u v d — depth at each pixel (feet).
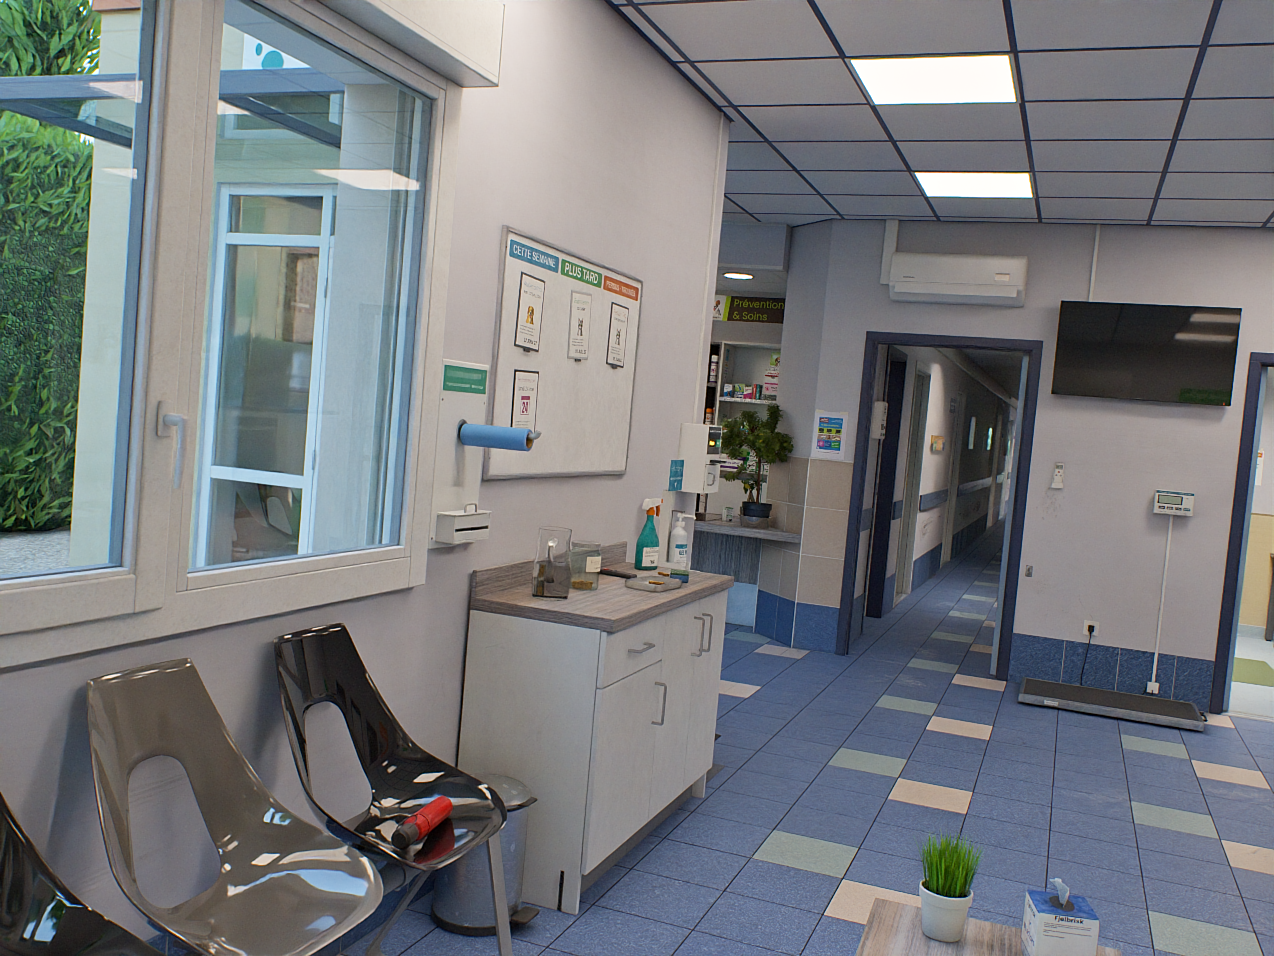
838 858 12.654
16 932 5.802
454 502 10.523
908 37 12.893
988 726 19.227
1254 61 12.703
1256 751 19.109
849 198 21.948
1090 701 20.960
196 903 6.889
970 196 20.749
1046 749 18.065
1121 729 19.835
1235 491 21.531
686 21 12.999
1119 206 20.595
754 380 32.090
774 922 10.872
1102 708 20.586
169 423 6.844
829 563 24.333
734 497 31.181
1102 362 22.072
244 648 8.061
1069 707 20.784
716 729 17.553
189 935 6.436
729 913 10.984
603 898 11.076
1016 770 16.736
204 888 7.922
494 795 8.811
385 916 10.148
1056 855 13.344
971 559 47.236
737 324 32.275
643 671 11.531
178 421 6.808
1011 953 7.448
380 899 7.018
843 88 15.001
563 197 12.097
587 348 12.949
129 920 7.289
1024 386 23.212
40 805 6.549
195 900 6.909
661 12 12.782
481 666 10.957
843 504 24.201
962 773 16.344
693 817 13.563
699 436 16.288
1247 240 21.411
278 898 7.044
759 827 13.419
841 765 16.221
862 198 21.844
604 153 12.967
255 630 8.152
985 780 16.099
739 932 10.592
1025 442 22.856
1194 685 21.860
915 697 20.927
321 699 8.564
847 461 24.147
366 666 9.515
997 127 16.206
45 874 5.920
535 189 11.483
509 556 11.761
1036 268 22.754
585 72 12.292
